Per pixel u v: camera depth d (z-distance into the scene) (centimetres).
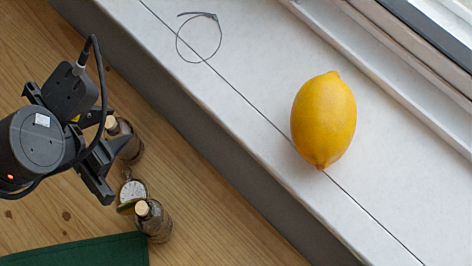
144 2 87.1
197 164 90.1
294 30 83.0
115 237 88.4
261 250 85.5
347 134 72.7
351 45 81.2
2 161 64.4
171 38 85.0
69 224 90.0
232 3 85.3
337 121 71.7
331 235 100.9
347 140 73.0
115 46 133.3
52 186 92.0
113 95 94.9
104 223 89.4
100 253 88.1
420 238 73.5
